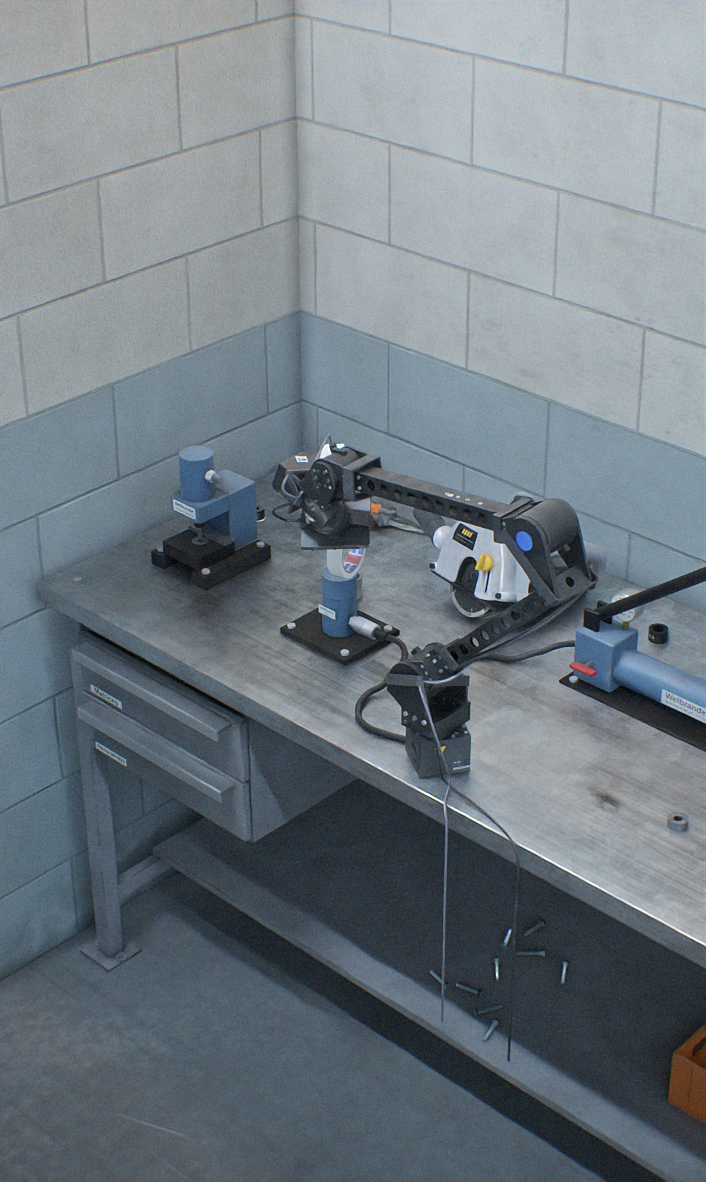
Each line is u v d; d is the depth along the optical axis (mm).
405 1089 3698
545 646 3385
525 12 3261
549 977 3695
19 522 3574
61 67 3283
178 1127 3613
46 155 3325
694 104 3094
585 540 3620
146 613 3488
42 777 3853
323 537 3088
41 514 3608
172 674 3473
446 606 3505
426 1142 3579
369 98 3587
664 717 3180
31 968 4001
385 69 3532
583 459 3548
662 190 3201
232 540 3601
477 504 2798
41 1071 3741
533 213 3414
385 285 3741
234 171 3668
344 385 3930
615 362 3409
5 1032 3836
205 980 3969
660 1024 3580
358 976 3700
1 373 3420
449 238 3578
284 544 3709
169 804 4175
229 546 3601
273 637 3415
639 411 3412
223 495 3560
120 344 3607
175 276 3650
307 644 3382
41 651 3731
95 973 3988
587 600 3521
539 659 3348
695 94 3085
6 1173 3513
